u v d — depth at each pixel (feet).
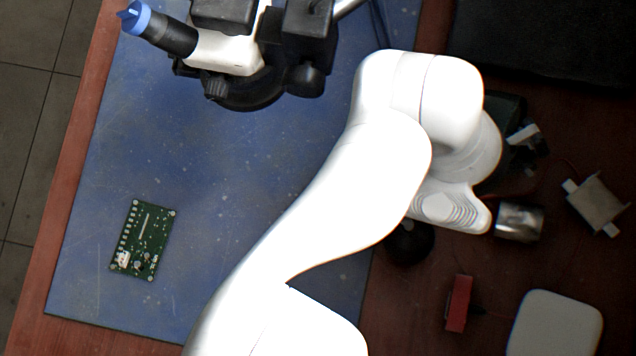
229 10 4.383
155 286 5.332
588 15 5.273
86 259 5.433
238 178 5.430
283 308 2.829
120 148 5.584
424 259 5.159
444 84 3.524
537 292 4.947
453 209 4.007
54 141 8.411
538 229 4.967
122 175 5.537
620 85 5.144
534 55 5.259
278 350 2.774
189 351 2.836
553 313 4.903
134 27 4.515
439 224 4.042
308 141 5.427
